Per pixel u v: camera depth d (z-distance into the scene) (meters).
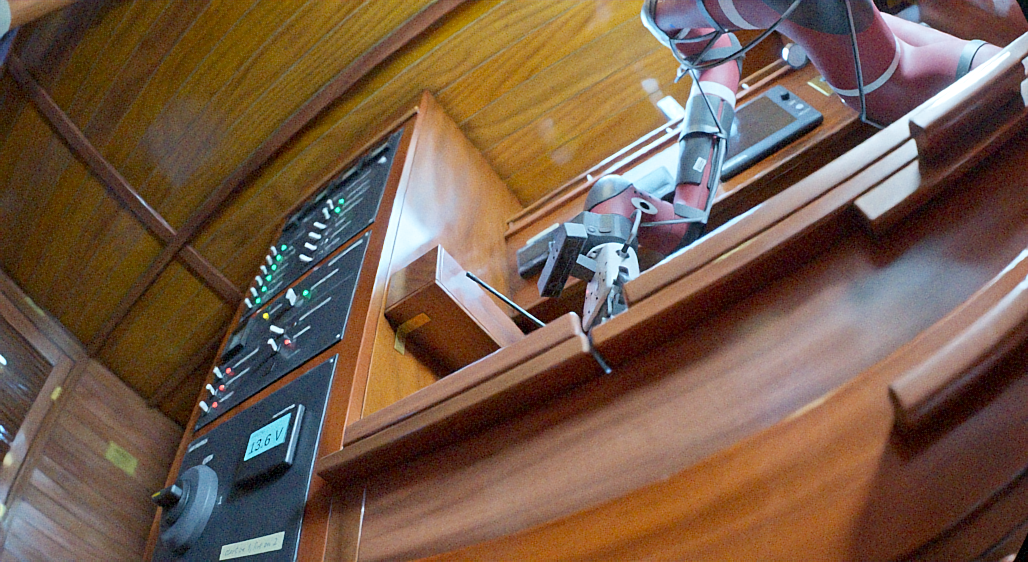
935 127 0.229
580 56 1.373
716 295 0.325
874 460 0.184
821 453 0.207
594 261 0.731
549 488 0.323
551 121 1.503
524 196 1.668
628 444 0.310
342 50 1.363
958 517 0.136
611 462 0.309
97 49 1.274
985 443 0.144
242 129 1.509
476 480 0.366
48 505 1.470
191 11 1.244
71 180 1.568
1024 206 0.196
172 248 1.752
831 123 0.861
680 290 0.334
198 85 1.402
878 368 0.211
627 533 0.247
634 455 0.302
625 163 1.208
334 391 0.581
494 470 0.363
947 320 0.194
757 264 0.311
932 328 0.200
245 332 0.914
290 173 1.616
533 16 1.303
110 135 1.486
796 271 0.310
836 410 0.215
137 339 2.045
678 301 0.330
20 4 0.643
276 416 0.598
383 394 0.605
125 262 1.811
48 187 1.562
